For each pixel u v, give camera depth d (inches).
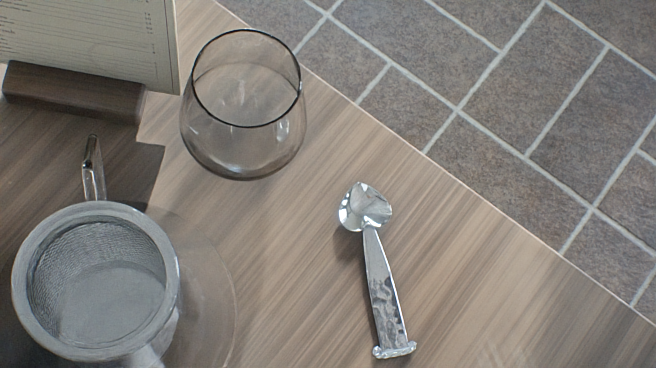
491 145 62.35
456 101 63.08
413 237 28.38
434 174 29.07
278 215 28.17
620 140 63.40
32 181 27.74
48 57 27.29
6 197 27.52
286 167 28.66
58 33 25.75
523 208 61.21
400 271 28.02
